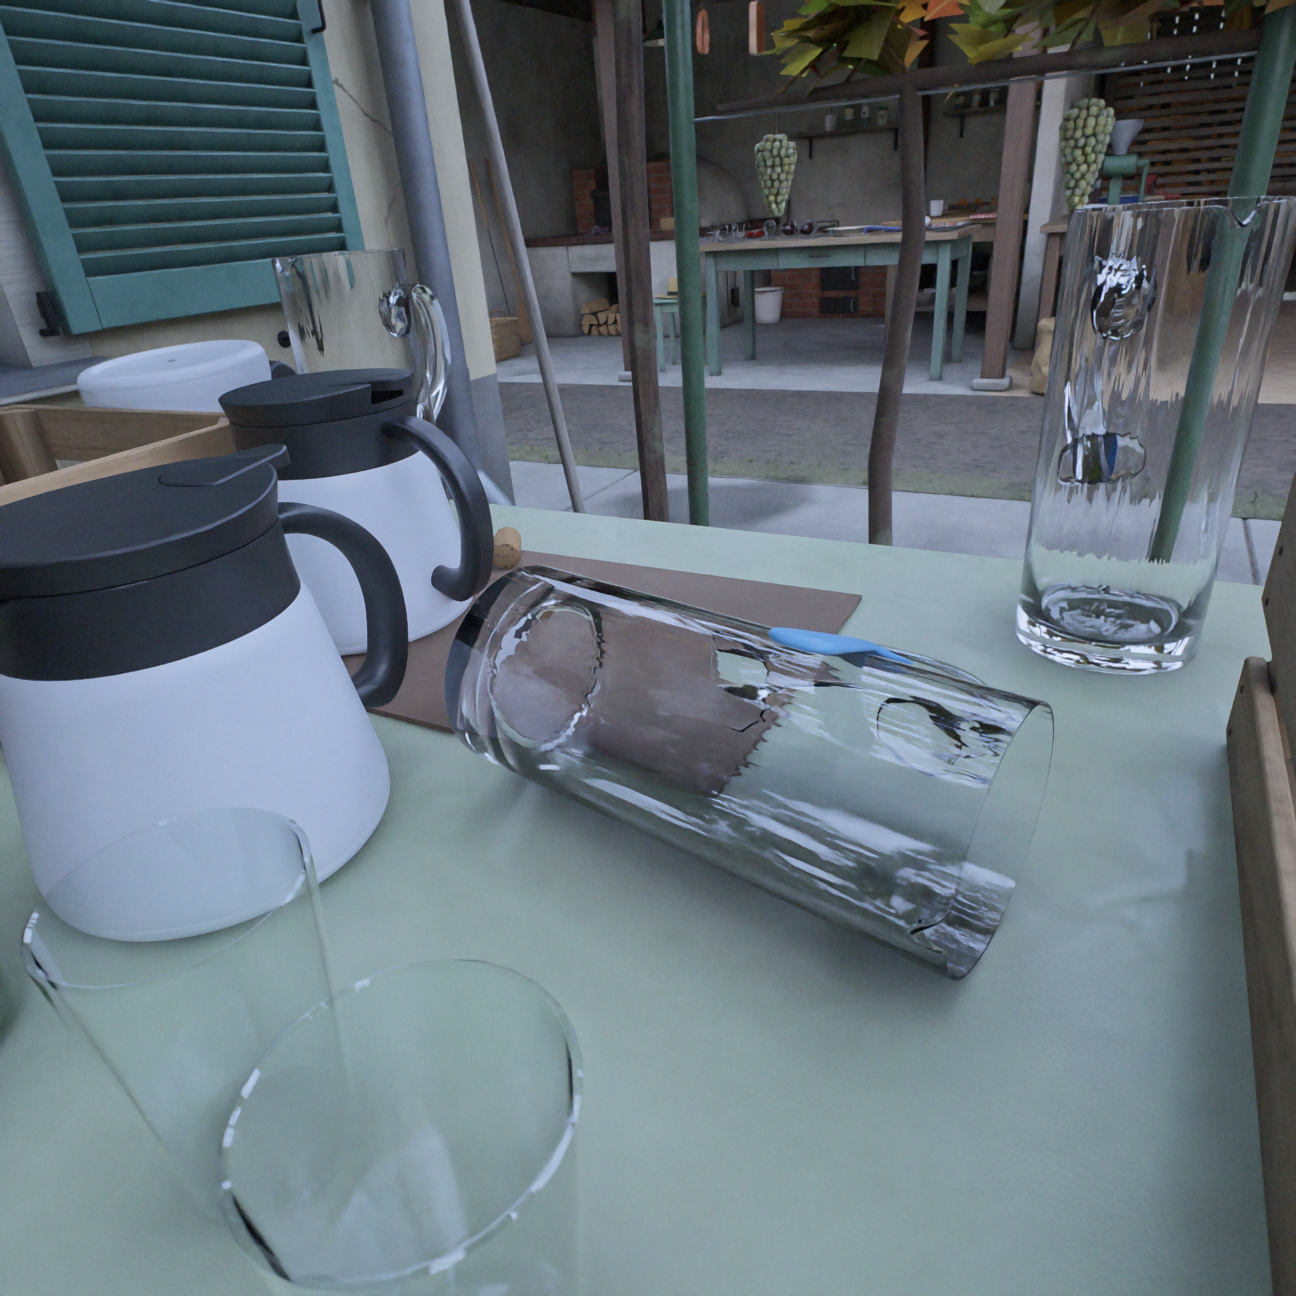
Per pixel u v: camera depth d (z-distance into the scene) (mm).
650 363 1934
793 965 328
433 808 431
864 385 4933
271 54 1876
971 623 570
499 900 370
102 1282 245
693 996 318
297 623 369
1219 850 367
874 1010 308
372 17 2119
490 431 2812
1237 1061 281
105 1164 276
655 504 2083
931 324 6867
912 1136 266
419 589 581
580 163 8090
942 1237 240
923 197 1635
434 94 2382
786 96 1649
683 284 1879
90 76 1574
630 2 1627
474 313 2659
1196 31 5908
